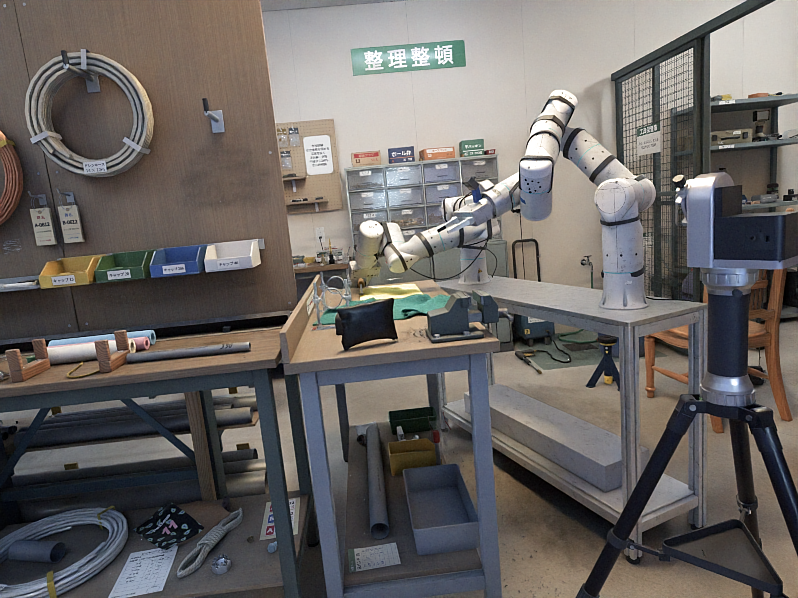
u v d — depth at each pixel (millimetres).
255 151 1751
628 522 1061
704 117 3194
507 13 4066
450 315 1363
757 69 4256
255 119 1735
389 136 4158
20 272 1766
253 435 2972
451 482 1883
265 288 1826
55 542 1630
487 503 1418
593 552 1746
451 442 2648
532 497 2098
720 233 907
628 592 1560
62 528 1791
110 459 2835
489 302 1349
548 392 3190
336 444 2752
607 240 1702
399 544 1596
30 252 1757
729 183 935
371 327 1362
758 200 4090
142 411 1952
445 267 3989
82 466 2782
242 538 1657
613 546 1080
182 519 1752
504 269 4020
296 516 1748
